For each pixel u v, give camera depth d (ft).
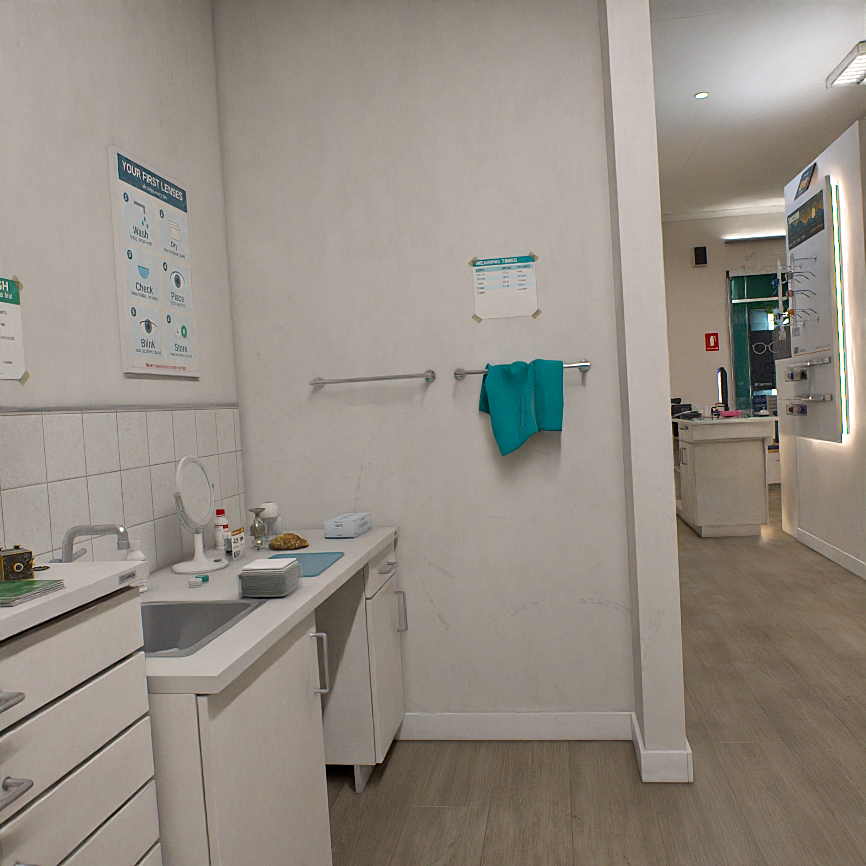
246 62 9.051
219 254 8.934
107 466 6.416
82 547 6.014
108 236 6.659
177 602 5.786
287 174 9.039
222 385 8.832
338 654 7.838
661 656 7.695
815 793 7.290
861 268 14.524
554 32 8.528
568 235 8.605
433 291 8.852
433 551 8.986
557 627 8.817
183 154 8.147
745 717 9.111
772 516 23.096
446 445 8.909
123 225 6.826
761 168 24.605
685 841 6.655
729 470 20.331
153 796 4.087
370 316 8.971
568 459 8.715
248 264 9.156
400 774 8.235
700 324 30.533
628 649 8.711
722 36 15.166
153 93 7.562
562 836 6.863
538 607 8.838
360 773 7.876
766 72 17.033
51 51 5.970
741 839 6.624
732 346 30.485
